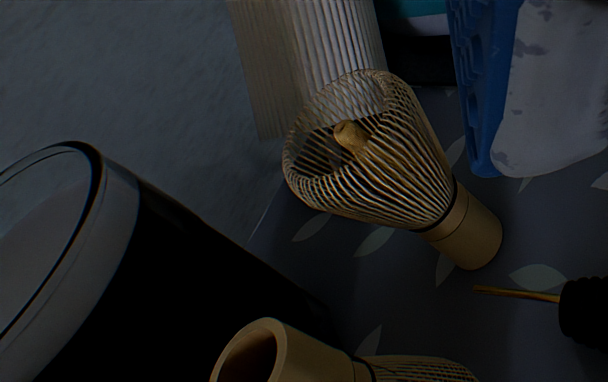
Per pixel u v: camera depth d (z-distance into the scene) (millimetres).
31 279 259
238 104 577
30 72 465
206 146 556
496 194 336
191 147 547
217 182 564
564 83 51
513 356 283
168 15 532
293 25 352
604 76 53
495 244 314
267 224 407
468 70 56
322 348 220
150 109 522
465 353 295
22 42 461
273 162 604
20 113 461
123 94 507
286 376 202
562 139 57
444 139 376
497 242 315
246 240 585
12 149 458
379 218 261
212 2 559
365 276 346
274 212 410
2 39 453
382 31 441
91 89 492
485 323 298
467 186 348
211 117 559
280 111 354
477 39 51
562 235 304
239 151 578
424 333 310
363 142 262
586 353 269
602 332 249
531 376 275
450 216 290
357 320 333
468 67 56
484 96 53
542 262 301
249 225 587
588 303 253
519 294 271
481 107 55
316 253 373
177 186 539
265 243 398
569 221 307
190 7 545
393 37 446
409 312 321
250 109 586
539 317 287
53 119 475
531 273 301
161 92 528
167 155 532
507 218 324
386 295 333
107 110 500
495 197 335
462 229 297
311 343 217
